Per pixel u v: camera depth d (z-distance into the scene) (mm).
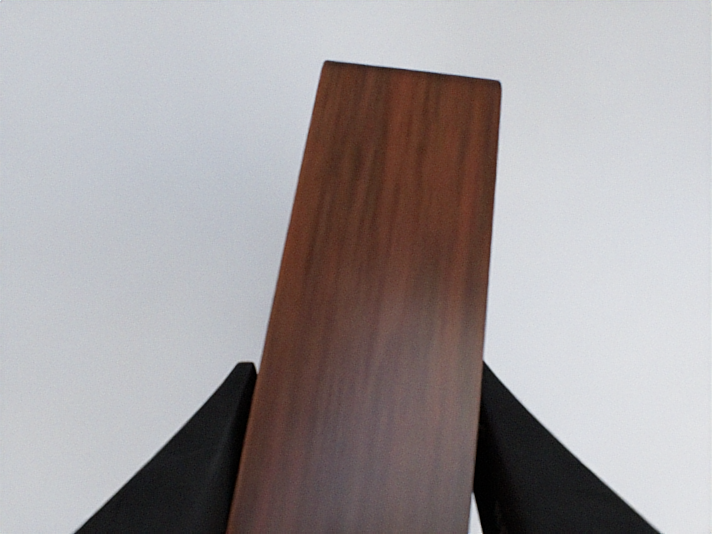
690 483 238
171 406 221
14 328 215
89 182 215
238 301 221
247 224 220
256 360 223
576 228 229
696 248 233
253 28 216
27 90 211
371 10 219
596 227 230
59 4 211
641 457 236
